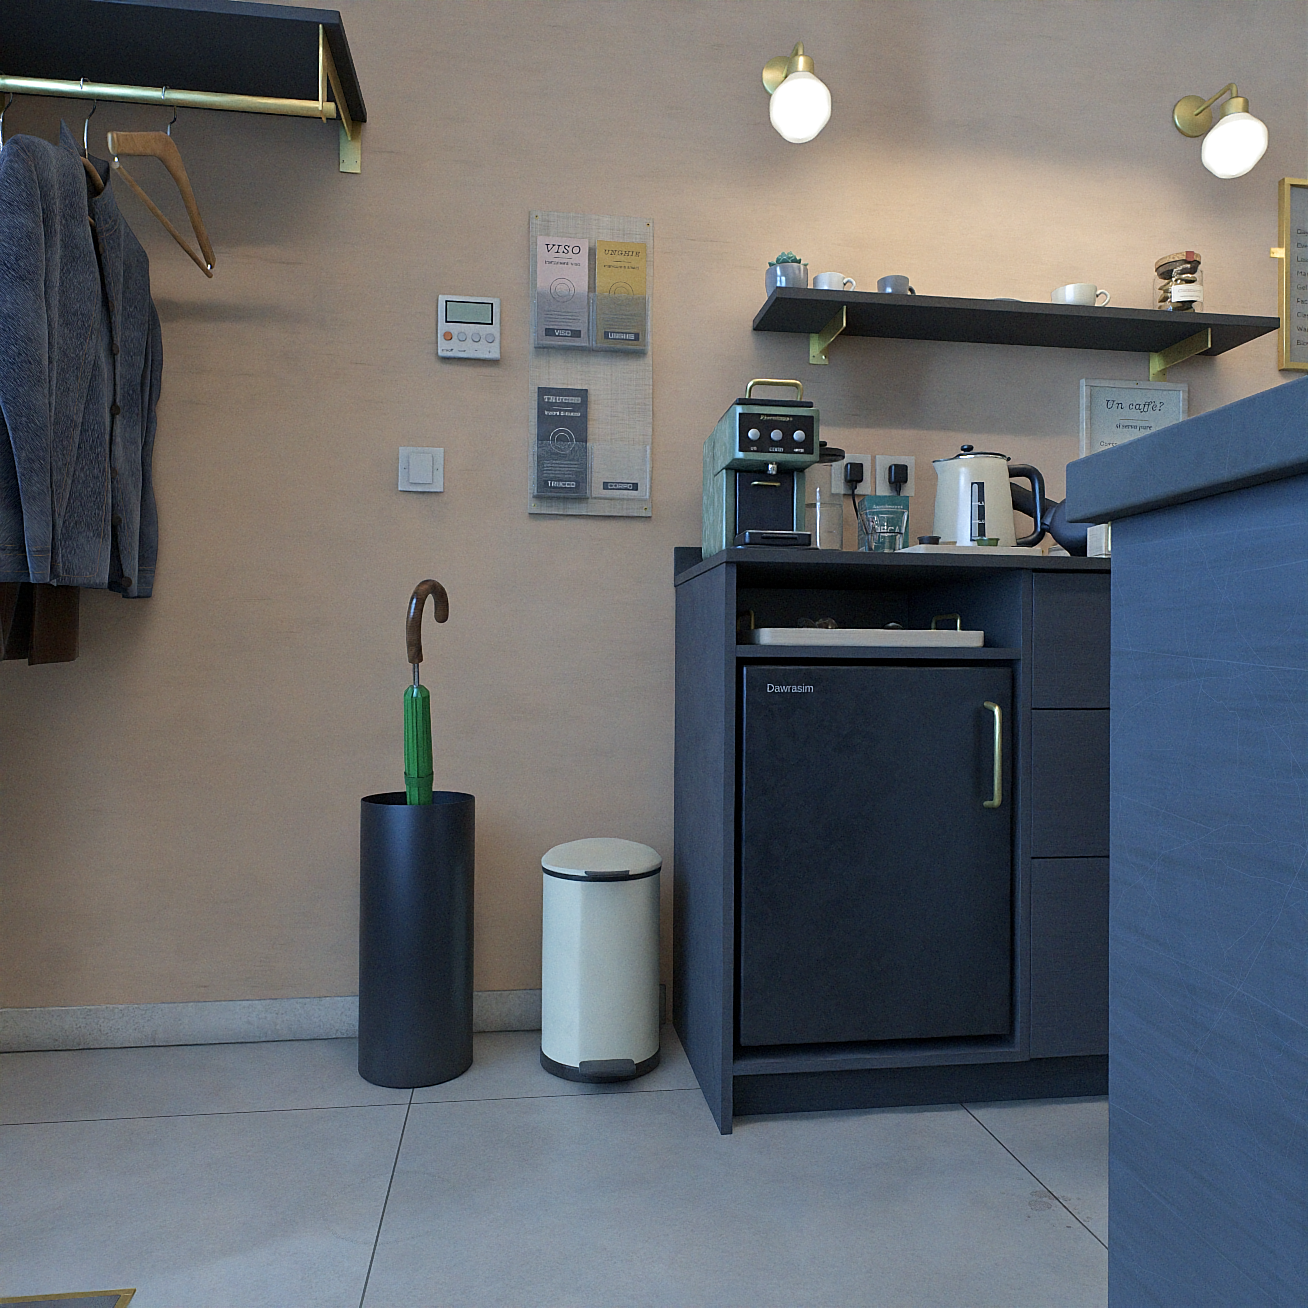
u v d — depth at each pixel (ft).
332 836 6.212
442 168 6.330
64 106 6.020
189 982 6.090
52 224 4.651
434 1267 3.844
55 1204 4.271
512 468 6.380
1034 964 5.185
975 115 6.831
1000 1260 3.918
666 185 6.530
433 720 6.302
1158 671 1.144
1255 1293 0.986
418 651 5.235
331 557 6.221
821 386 6.668
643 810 6.484
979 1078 5.347
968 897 5.143
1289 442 0.902
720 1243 4.019
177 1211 4.223
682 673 6.213
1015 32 6.875
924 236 6.775
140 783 6.058
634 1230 4.107
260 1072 5.667
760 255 6.615
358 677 6.240
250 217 6.166
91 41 5.460
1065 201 6.920
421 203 6.310
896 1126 5.059
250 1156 4.700
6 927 5.948
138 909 6.052
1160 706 1.139
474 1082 5.553
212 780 6.115
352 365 6.246
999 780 5.026
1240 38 7.114
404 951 5.457
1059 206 6.913
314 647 6.204
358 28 6.263
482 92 6.368
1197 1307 1.069
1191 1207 1.080
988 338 6.720
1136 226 6.993
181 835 6.089
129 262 5.625
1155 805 1.147
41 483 4.561
